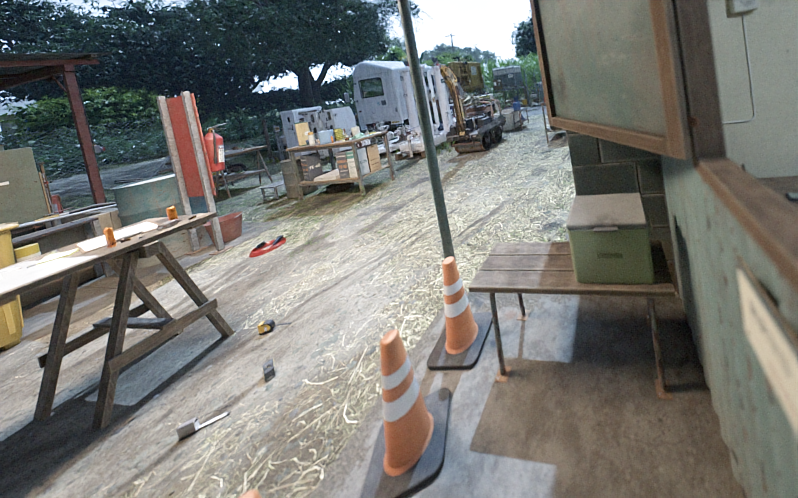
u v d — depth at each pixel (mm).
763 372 493
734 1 1135
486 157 4688
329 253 2358
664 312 1328
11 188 2414
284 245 2630
